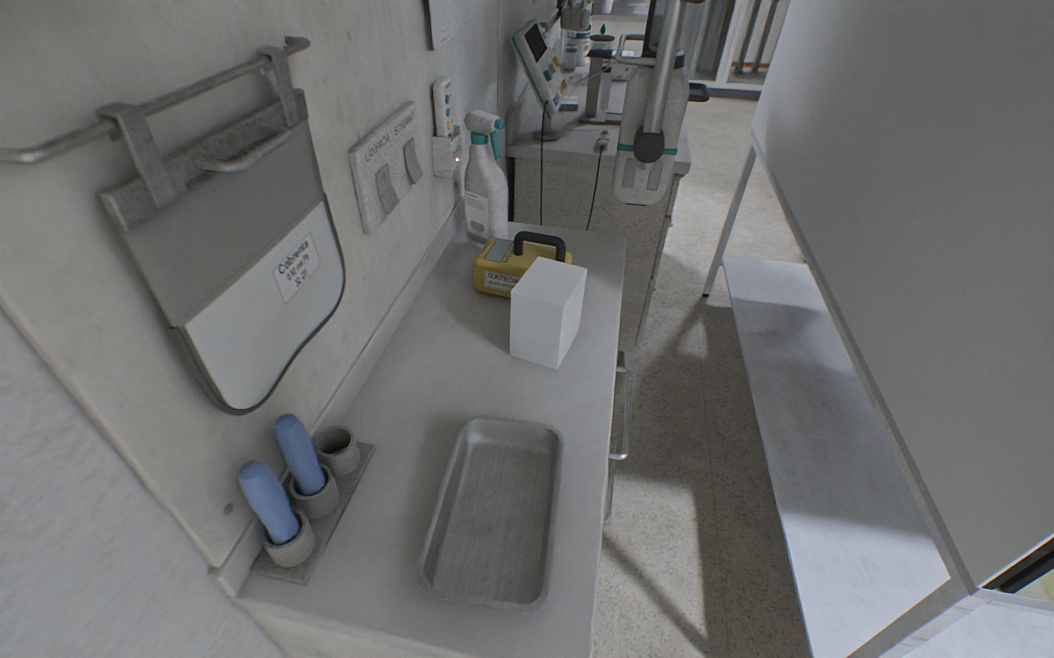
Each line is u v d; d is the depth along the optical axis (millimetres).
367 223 703
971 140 790
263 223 473
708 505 1657
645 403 1989
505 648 513
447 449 697
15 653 345
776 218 3160
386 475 664
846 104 1227
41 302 313
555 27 2264
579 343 865
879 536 1341
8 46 277
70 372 337
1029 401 628
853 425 1624
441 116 902
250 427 533
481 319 912
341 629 534
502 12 1338
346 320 706
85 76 318
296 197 517
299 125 504
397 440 707
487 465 676
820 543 1324
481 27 1175
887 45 1076
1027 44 707
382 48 691
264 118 446
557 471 625
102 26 324
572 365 824
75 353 338
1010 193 701
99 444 383
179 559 482
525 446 697
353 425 726
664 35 980
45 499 349
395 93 751
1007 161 714
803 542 1326
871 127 1095
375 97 692
